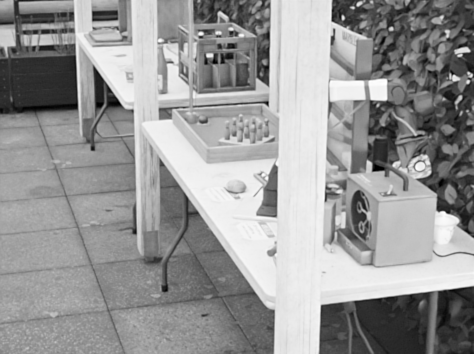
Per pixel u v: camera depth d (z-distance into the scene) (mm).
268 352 3924
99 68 5442
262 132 3954
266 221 3225
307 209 2526
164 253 4852
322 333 4081
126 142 6632
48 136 6747
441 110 3456
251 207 3314
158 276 4595
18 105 7270
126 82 5066
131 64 5475
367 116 3253
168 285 4503
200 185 3559
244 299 4375
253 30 5497
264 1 5757
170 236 5061
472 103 3192
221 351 3927
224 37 5314
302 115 2443
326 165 3649
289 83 2431
